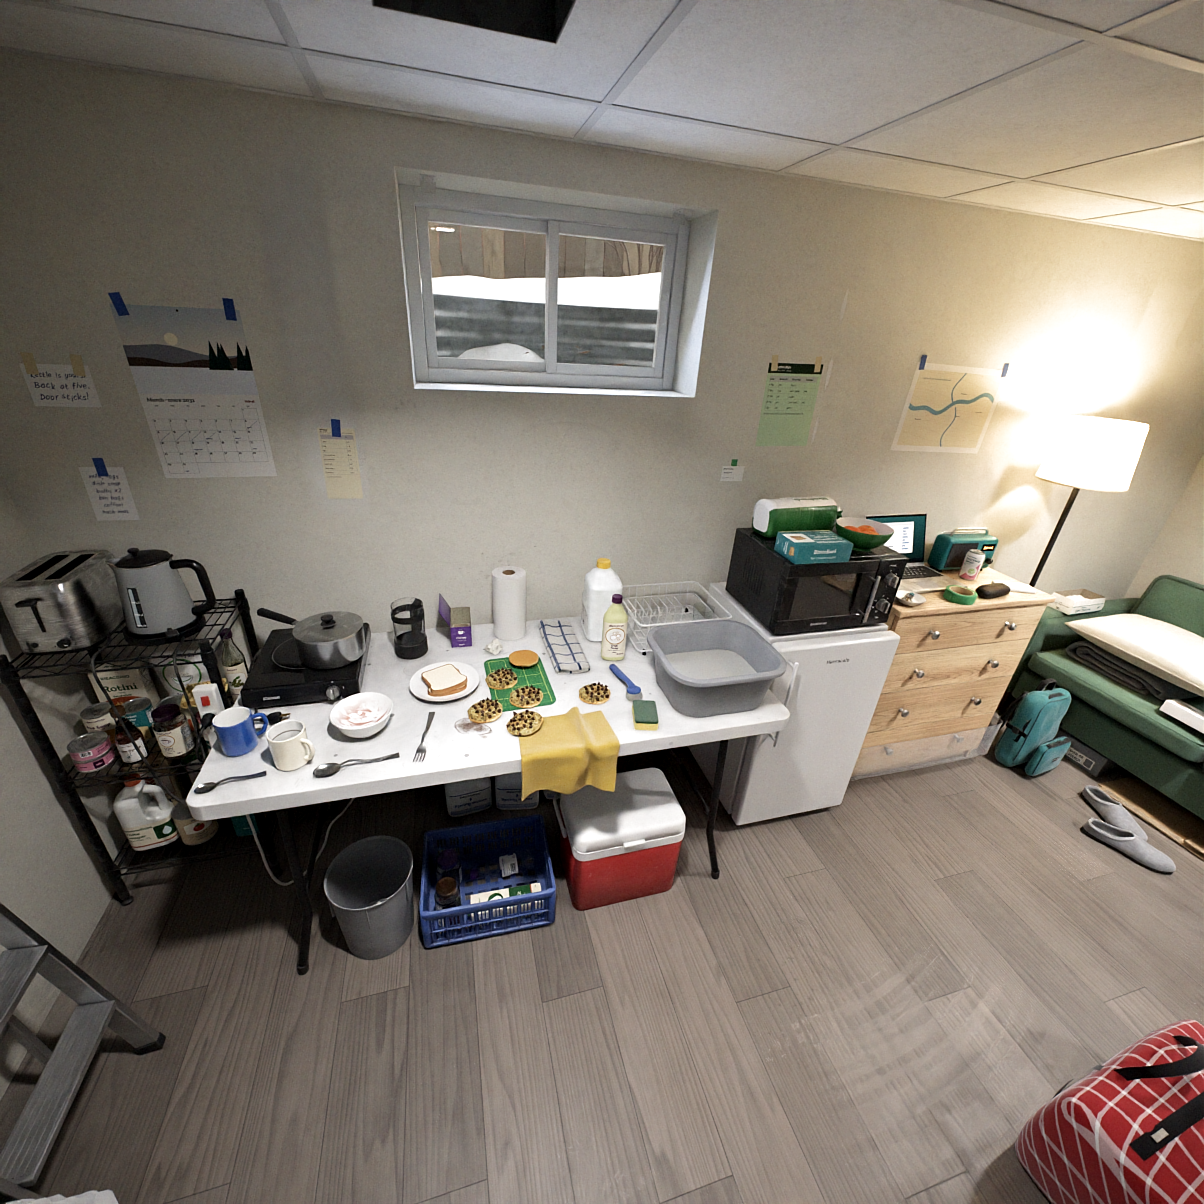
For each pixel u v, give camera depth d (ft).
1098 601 8.630
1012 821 7.238
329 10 2.887
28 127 3.783
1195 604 8.125
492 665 5.546
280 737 4.203
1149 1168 3.438
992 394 6.996
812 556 5.378
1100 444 6.678
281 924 5.474
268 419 4.958
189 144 4.032
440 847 6.039
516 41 3.081
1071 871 6.583
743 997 5.112
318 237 4.474
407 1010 4.857
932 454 7.173
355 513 5.535
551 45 3.100
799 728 6.204
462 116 4.256
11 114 3.736
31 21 3.203
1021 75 3.098
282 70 3.644
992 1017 5.081
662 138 4.456
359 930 4.947
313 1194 3.811
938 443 7.114
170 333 4.493
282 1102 4.244
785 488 6.794
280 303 4.601
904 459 7.087
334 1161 3.966
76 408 4.549
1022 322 6.639
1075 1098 3.765
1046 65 2.975
